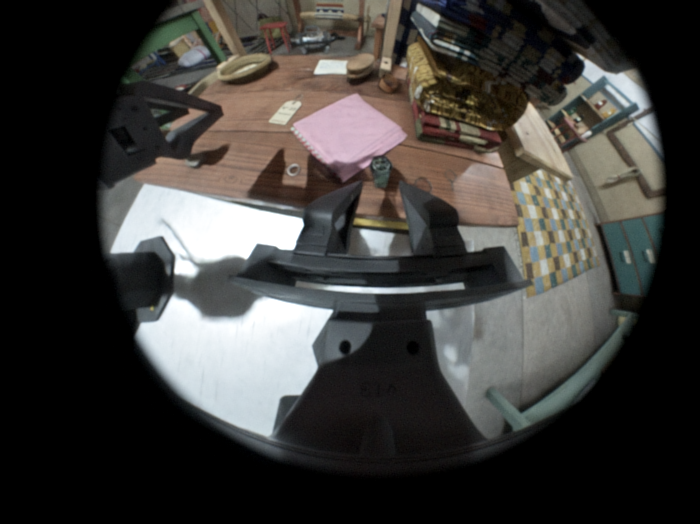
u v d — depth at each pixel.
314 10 1.500
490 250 0.062
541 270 0.716
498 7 0.073
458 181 0.236
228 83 0.268
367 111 0.258
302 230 0.071
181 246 0.186
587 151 1.321
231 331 0.157
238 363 0.137
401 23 0.331
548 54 0.092
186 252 0.186
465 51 0.120
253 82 0.276
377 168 0.171
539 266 0.726
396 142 0.242
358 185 0.129
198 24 0.305
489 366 0.469
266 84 0.276
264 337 0.168
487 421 0.334
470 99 0.187
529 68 0.116
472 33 0.102
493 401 0.352
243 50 0.299
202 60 1.174
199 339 0.134
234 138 0.204
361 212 0.190
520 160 0.382
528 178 1.049
